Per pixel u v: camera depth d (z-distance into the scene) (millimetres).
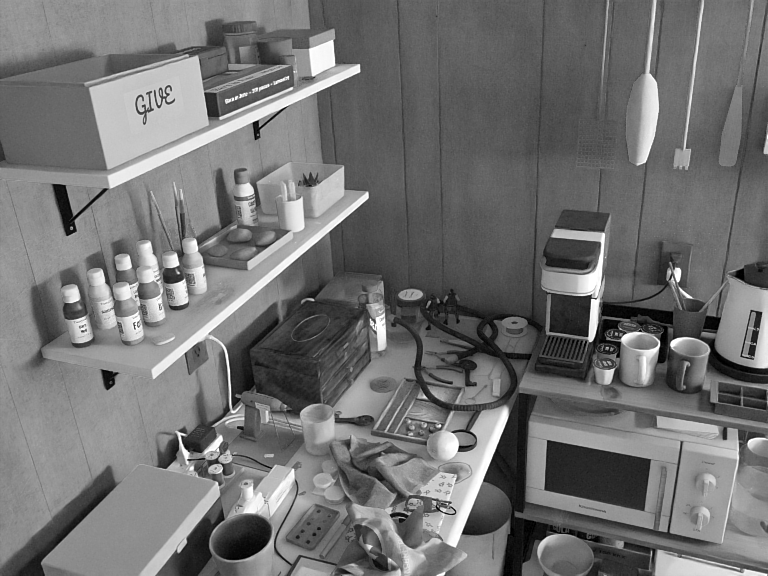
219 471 1443
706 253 1762
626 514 1705
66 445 1268
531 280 1962
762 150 1622
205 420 1656
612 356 1658
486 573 2027
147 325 1231
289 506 1419
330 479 1477
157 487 1299
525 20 1689
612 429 1651
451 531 1339
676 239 1774
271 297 1867
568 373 1645
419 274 2083
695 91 1621
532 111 1771
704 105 1626
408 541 1271
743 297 1566
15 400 1156
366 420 1637
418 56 1817
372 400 1721
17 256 1127
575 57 1683
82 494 1319
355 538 1331
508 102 1783
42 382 1202
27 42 1098
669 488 1632
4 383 1132
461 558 1243
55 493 1258
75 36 1181
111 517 1238
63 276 1217
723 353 1634
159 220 1427
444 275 2055
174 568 1205
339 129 1982
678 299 1745
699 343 1584
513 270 1970
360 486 1439
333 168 2040
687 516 1646
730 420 1485
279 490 1415
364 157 1990
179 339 1188
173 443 1554
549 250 1571
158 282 1330
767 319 1549
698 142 1663
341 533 1340
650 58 1590
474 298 2050
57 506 1266
